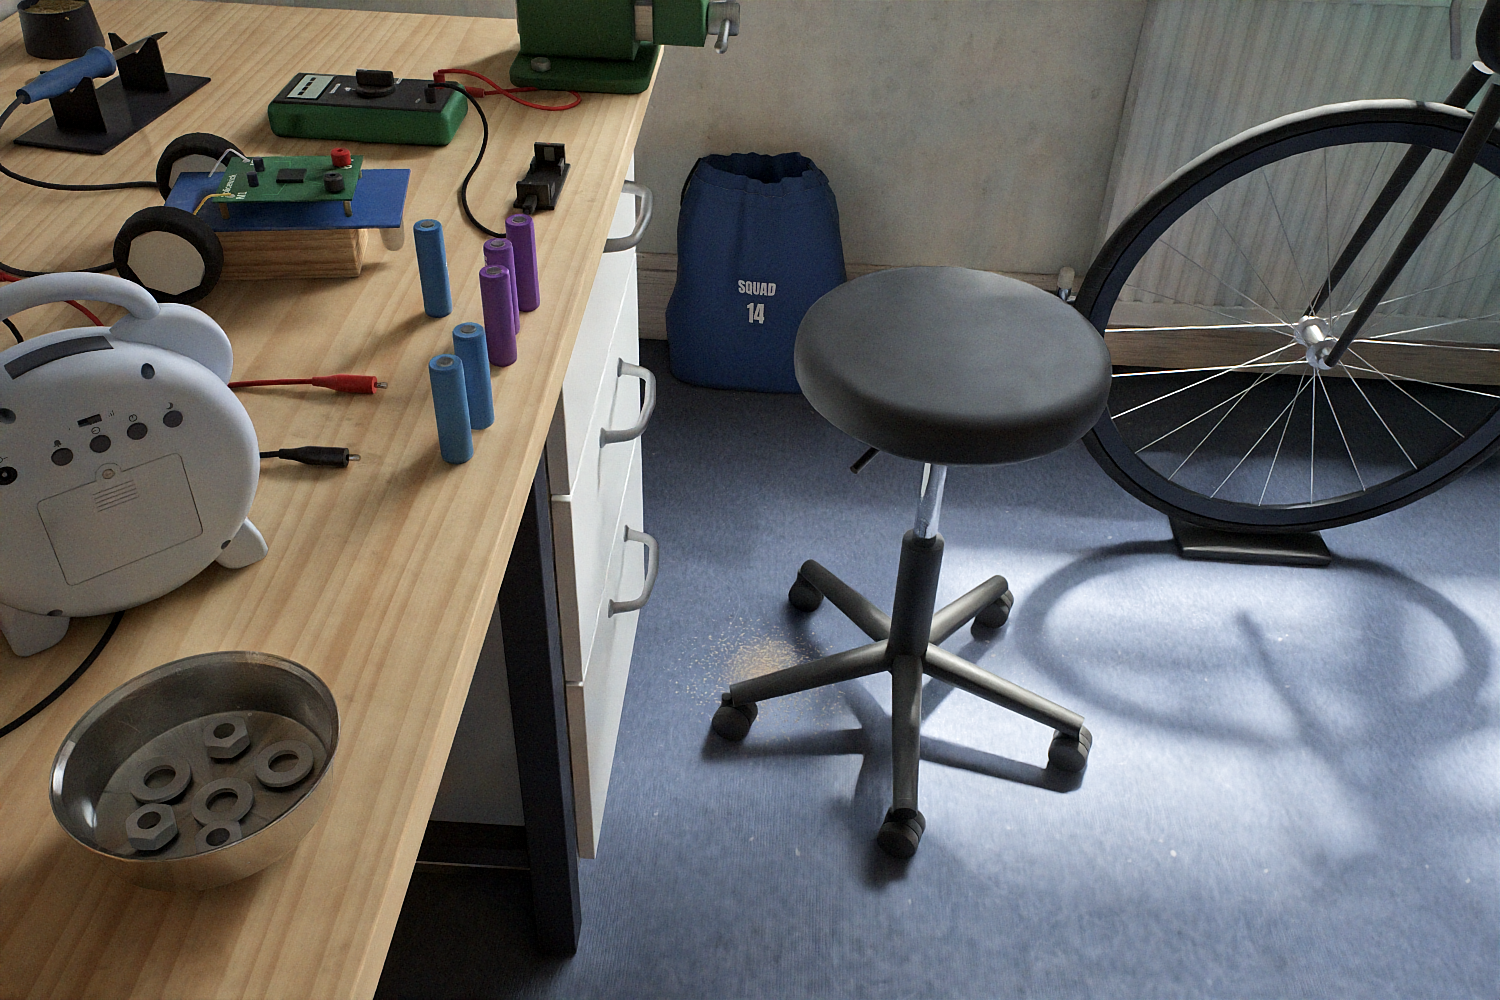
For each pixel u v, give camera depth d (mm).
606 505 1346
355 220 884
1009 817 1557
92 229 961
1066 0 1989
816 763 1612
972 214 2214
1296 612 1858
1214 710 1704
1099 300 1730
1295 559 1933
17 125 1099
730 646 1767
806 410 2217
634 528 1619
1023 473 2096
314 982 497
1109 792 1592
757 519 1982
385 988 1360
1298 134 1597
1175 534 1973
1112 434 1864
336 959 504
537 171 1056
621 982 1373
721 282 2121
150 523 618
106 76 1101
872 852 1511
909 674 1586
